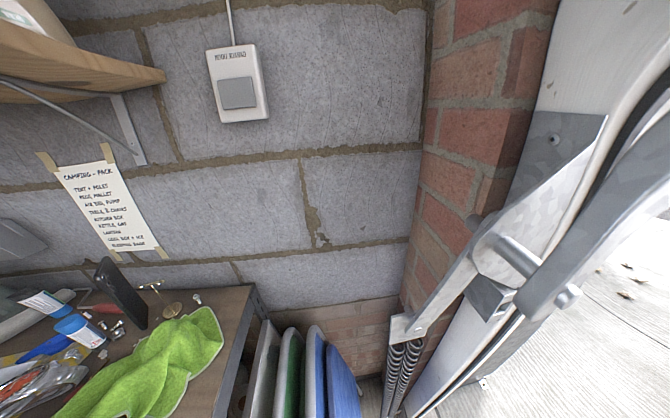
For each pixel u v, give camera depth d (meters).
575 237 0.086
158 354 0.238
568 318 0.981
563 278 0.088
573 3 0.109
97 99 0.222
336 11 0.228
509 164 0.188
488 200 0.207
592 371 0.727
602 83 0.103
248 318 0.377
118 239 0.332
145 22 0.195
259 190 0.333
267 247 0.394
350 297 0.511
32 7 0.125
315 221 0.380
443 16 0.224
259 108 0.251
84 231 0.313
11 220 0.280
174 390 0.224
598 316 0.950
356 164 0.336
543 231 0.147
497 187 0.200
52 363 0.211
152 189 0.301
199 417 0.201
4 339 0.277
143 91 0.232
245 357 0.614
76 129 0.233
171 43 0.213
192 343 0.285
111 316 0.324
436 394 0.389
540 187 0.122
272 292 0.461
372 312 0.563
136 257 0.361
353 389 0.522
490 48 0.167
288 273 0.437
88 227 0.311
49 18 0.131
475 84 0.198
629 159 0.069
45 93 0.173
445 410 0.709
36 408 0.207
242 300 0.387
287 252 0.407
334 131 0.305
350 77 0.271
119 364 0.234
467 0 0.178
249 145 0.296
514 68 0.147
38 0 0.128
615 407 0.630
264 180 0.326
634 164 0.068
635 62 0.089
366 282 0.489
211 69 0.219
